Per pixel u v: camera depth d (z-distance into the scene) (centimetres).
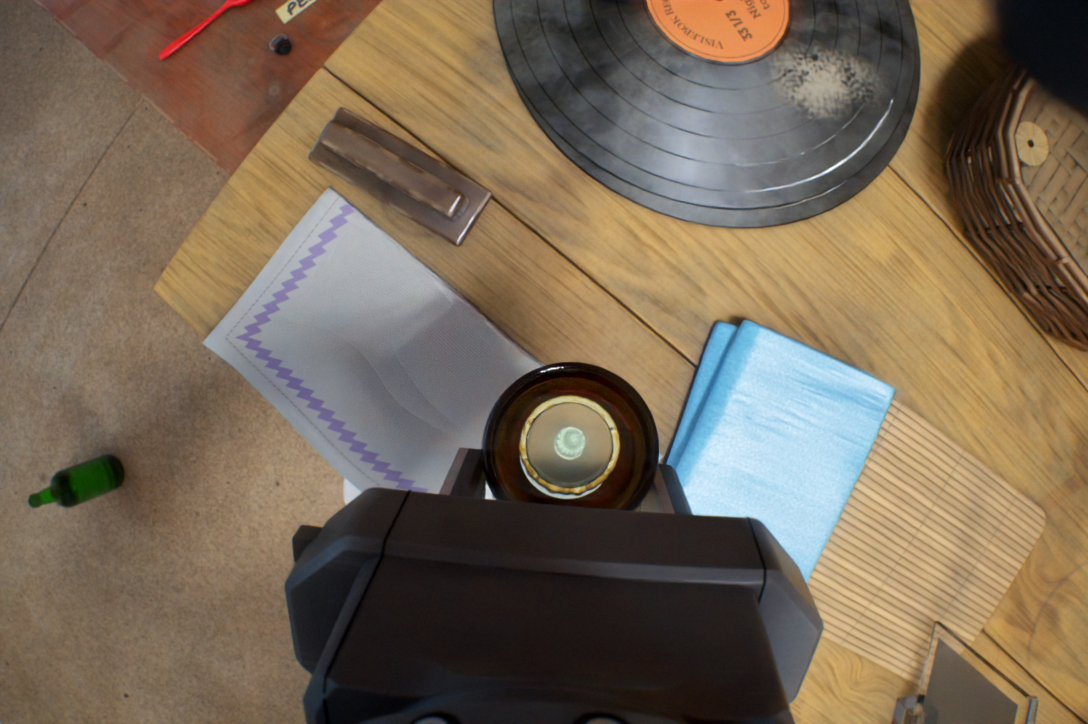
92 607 125.8
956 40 42.5
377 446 45.5
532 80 43.5
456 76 44.1
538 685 10.0
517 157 44.3
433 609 12.6
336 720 10.7
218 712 125.9
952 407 44.2
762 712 10.3
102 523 124.4
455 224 42.7
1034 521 44.0
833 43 42.5
